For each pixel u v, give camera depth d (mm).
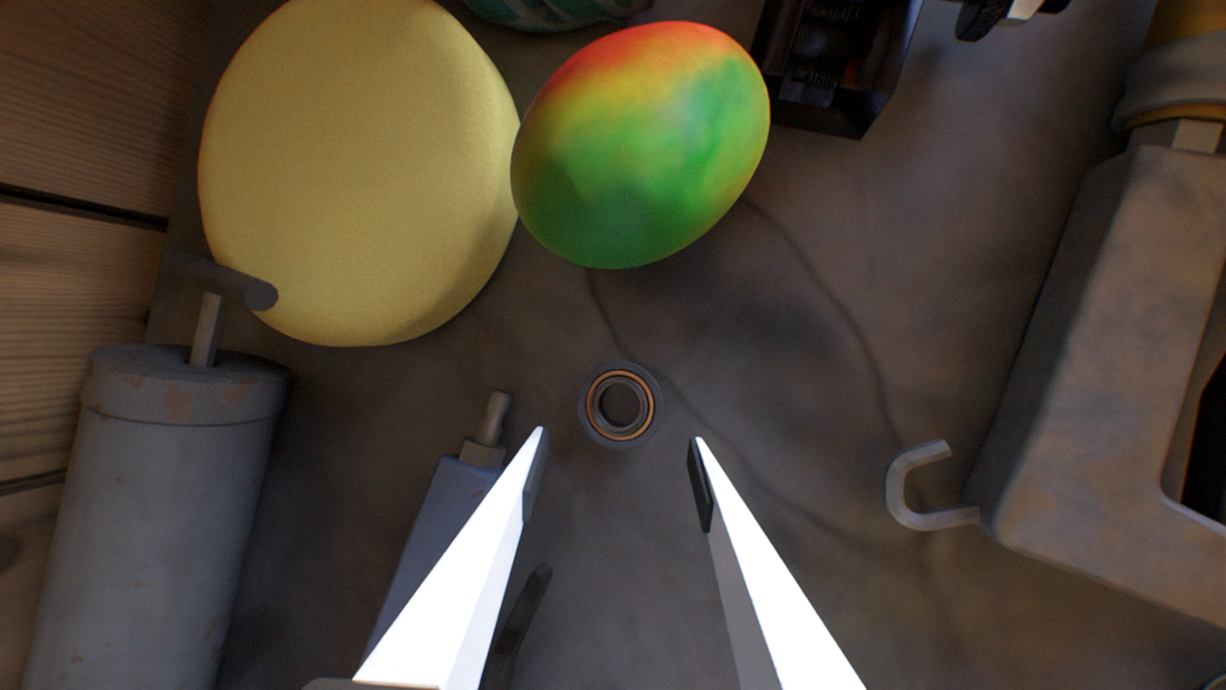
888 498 148
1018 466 133
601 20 178
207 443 175
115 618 168
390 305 176
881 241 161
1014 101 152
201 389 170
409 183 174
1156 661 142
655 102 102
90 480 163
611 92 103
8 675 248
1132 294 125
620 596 181
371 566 208
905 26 130
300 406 218
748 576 89
